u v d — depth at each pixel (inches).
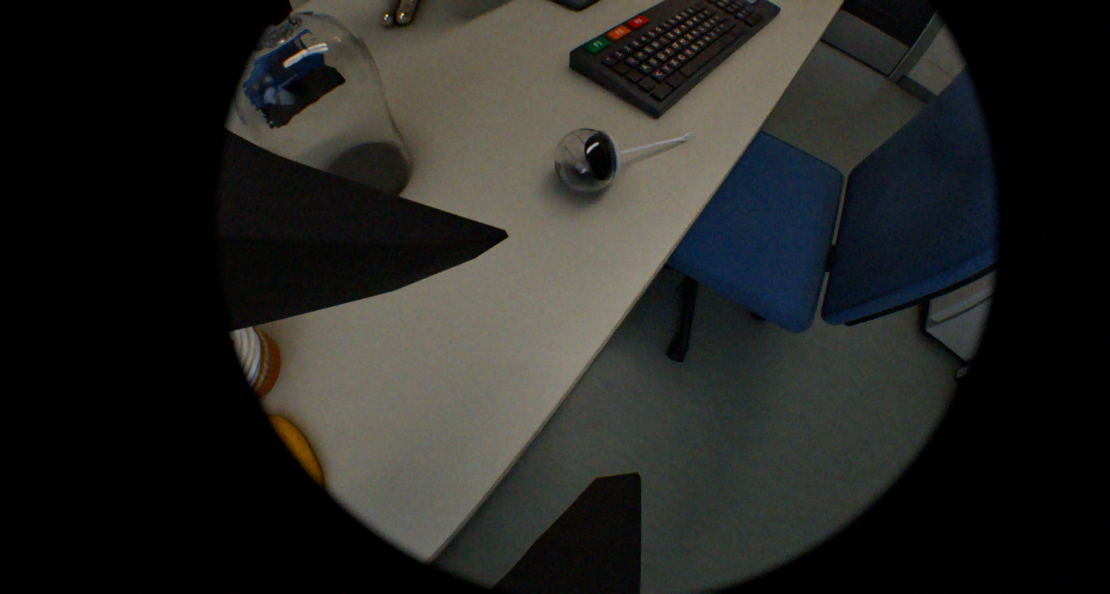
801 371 38.64
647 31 17.99
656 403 35.54
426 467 8.10
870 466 33.10
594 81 16.85
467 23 18.66
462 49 17.29
